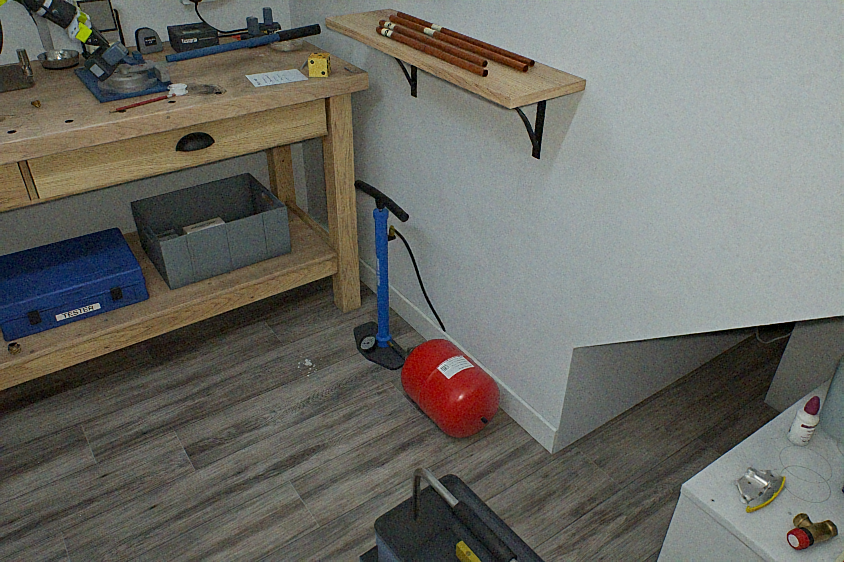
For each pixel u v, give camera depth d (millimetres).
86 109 1641
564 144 1450
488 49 1487
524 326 1780
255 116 1839
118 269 1936
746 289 1194
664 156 1248
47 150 1528
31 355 1795
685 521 1183
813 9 961
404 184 2063
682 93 1176
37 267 1937
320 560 1577
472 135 1707
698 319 1302
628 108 1281
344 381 2080
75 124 1560
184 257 2016
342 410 1978
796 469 1182
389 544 1385
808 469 1183
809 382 1883
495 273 1813
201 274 2076
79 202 2232
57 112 1622
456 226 1898
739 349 2231
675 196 1256
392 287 2338
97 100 1694
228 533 1633
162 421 1933
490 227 1767
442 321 2136
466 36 1541
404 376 1912
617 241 1412
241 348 2203
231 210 2367
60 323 1889
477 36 1573
